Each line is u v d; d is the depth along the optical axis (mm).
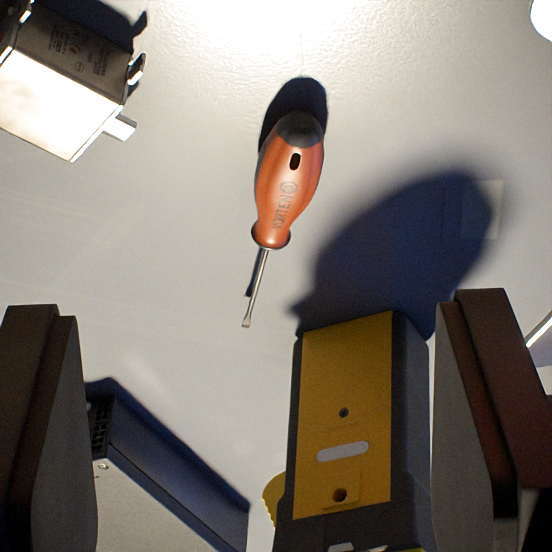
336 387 653
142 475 744
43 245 641
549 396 140
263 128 569
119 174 598
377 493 606
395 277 645
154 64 543
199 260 643
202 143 579
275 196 564
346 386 651
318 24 522
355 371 653
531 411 122
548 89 542
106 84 520
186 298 668
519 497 113
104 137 579
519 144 568
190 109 563
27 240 639
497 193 593
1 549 113
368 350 657
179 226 624
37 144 541
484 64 533
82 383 149
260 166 561
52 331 141
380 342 656
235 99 557
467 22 517
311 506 620
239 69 543
